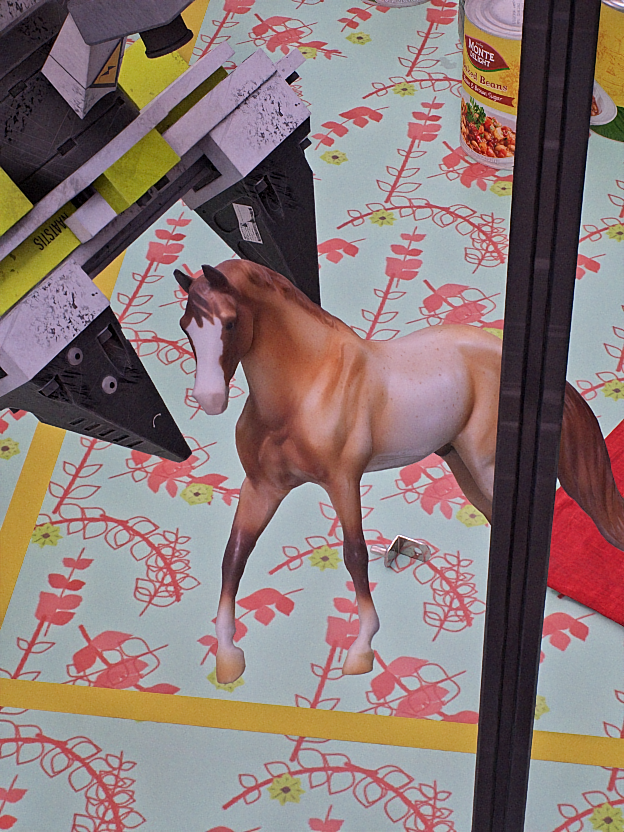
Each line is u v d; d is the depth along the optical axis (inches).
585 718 37.67
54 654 39.11
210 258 48.59
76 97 25.79
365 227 49.41
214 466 43.05
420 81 54.36
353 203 50.18
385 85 54.24
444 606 39.87
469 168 51.23
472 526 41.54
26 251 25.86
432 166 51.33
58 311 25.54
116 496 42.41
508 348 23.23
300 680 38.50
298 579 40.50
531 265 22.39
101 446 43.60
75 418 26.24
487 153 51.04
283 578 40.53
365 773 36.79
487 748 28.30
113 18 24.41
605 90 51.25
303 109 28.37
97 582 40.54
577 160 21.33
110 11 24.37
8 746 37.42
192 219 49.80
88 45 25.07
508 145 50.62
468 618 39.62
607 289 47.39
